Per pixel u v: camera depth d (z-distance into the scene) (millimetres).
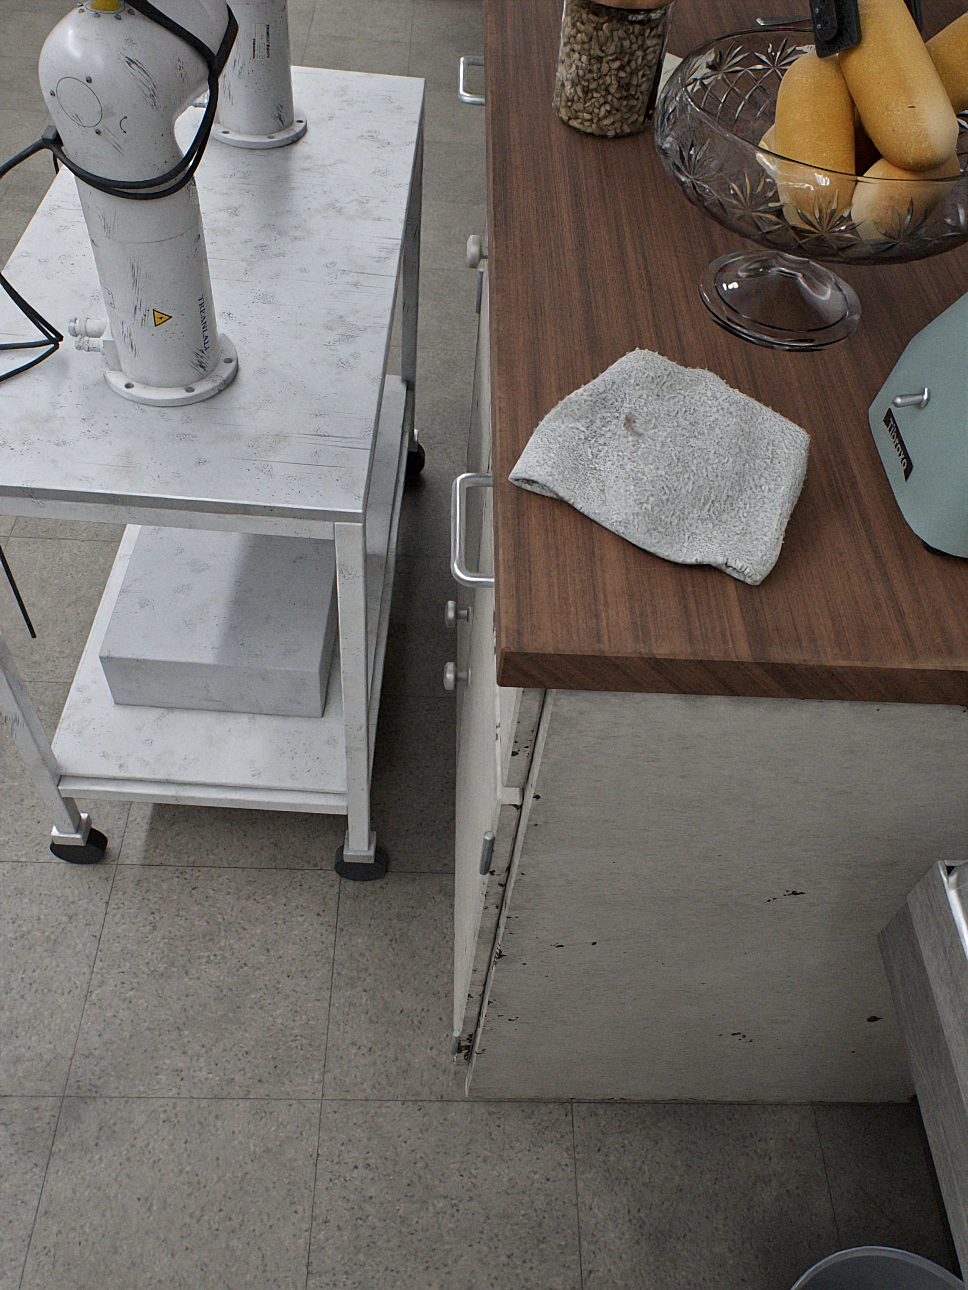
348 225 1196
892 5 674
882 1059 1195
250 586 1354
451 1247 1189
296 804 1301
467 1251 1188
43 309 1052
